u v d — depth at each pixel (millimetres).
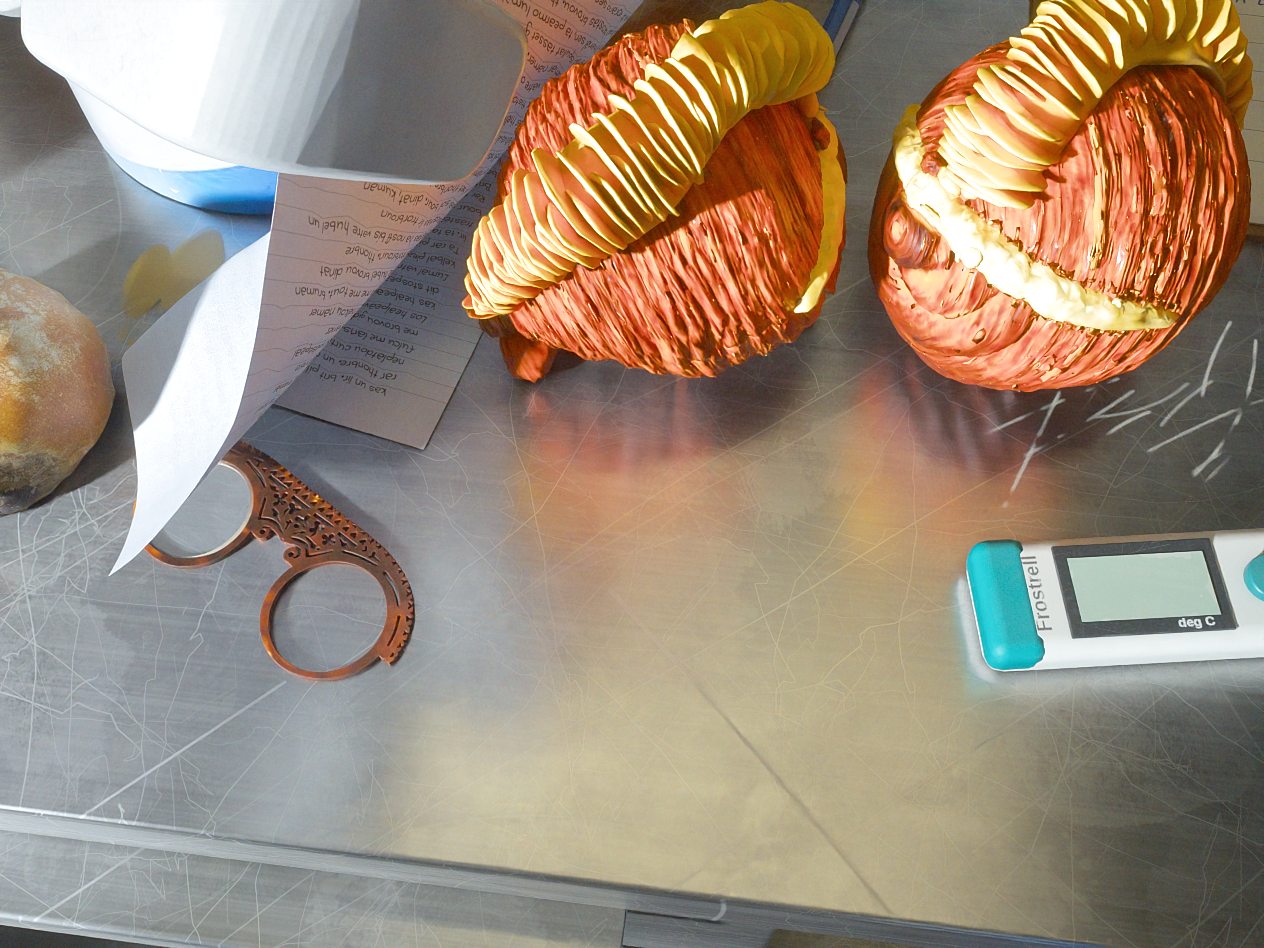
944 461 429
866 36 531
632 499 425
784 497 424
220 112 216
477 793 377
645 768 379
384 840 371
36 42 232
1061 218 353
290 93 218
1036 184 346
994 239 363
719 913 382
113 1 219
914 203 381
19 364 399
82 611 409
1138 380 444
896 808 372
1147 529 415
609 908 407
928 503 422
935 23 534
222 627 405
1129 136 348
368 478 431
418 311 464
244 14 209
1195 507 419
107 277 477
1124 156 348
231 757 384
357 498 427
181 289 472
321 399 446
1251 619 378
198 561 414
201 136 218
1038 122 345
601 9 405
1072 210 351
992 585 385
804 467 429
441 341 457
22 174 503
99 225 489
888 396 443
